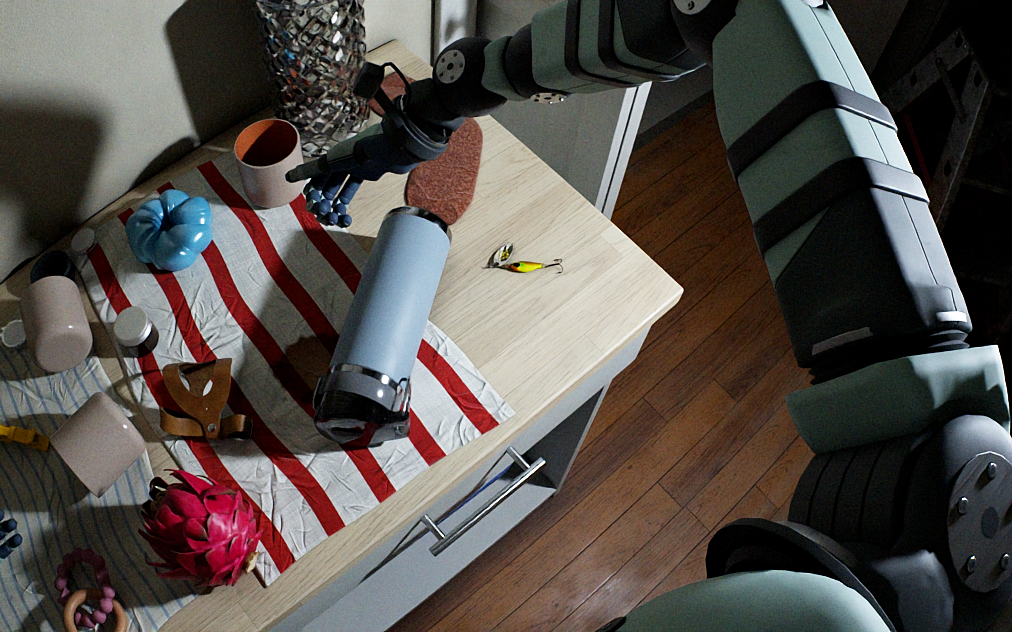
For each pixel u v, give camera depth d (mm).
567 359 819
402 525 734
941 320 281
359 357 712
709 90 2286
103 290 814
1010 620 1417
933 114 2391
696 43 390
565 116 1159
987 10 2911
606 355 827
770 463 1690
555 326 838
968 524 251
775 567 277
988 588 247
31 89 669
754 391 1778
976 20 2830
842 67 337
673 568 1557
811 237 320
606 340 834
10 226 771
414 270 769
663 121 2189
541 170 945
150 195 885
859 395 290
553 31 521
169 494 625
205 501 625
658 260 1941
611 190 1253
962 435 264
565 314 846
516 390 797
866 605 218
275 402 768
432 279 786
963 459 259
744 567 300
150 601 652
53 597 638
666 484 1650
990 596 248
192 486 633
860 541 273
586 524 1594
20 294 803
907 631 230
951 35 1462
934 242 312
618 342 835
